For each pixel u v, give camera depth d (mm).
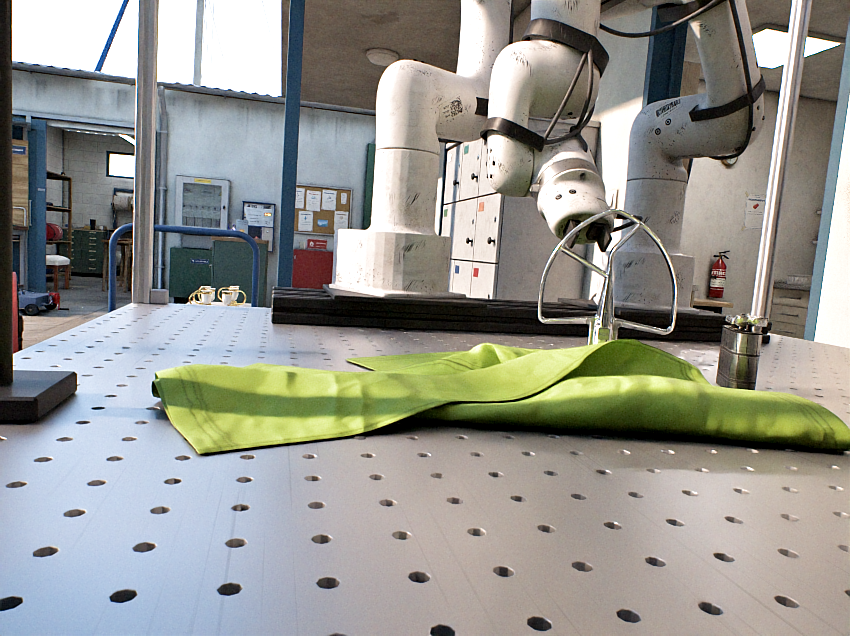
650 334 795
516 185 708
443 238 741
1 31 278
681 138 784
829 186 1658
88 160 11857
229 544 186
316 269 8232
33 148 7455
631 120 2625
